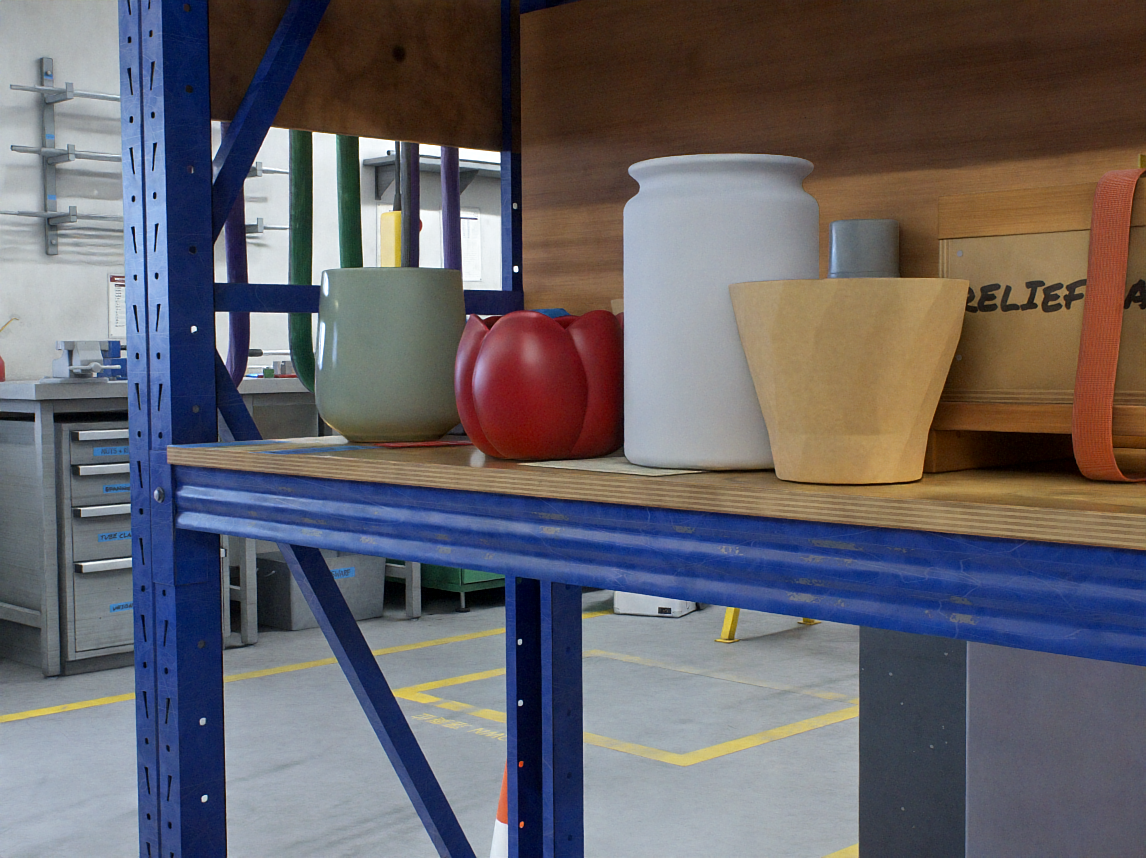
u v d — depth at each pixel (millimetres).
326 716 4160
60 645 4715
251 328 5824
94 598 4736
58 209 5276
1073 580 827
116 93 5409
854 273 1404
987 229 1039
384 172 6172
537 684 1921
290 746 3846
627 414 1122
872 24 1458
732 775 3551
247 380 5040
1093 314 965
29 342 5221
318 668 4792
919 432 978
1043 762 1466
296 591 5437
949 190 1408
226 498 1405
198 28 1472
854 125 1477
